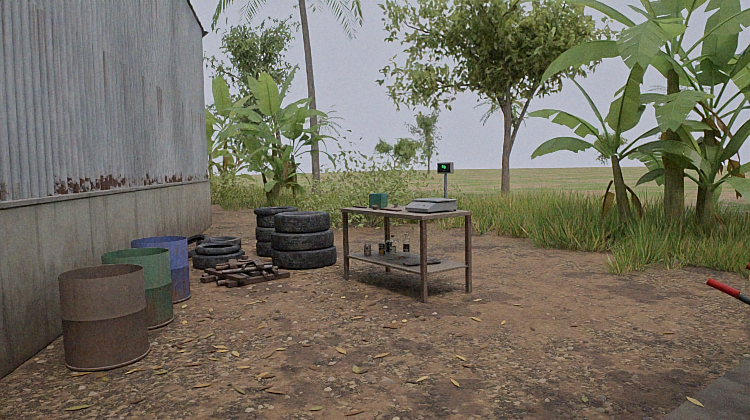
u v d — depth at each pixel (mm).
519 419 2124
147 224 5570
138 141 5412
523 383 2479
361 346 3065
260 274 5035
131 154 5179
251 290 4549
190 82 8566
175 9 7511
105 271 3108
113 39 4674
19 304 2838
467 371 2648
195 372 2706
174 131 7222
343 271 5338
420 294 4294
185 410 2268
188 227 7857
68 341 2737
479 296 4177
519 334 3207
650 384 2412
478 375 2592
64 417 2203
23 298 2885
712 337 3025
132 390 2485
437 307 3882
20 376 2663
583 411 2172
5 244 2719
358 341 3155
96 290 2699
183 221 7499
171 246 4105
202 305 4084
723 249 5178
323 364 2792
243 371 2712
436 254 6244
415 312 3762
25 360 2870
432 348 3001
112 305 2743
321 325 3497
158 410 2270
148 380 2606
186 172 8027
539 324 3397
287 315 3757
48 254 3221
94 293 2696
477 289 4417
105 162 4421
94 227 4027
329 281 4875
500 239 7380
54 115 3425
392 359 2843
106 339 2733
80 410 2271
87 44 4041
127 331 2809
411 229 8832
